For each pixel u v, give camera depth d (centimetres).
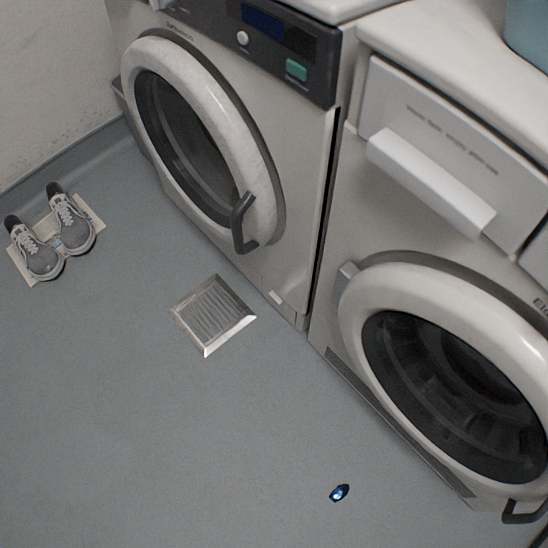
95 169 137.8
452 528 84.3
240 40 47.2
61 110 117.0
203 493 91.3
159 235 124.3
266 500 90.3
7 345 108.9
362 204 51.3
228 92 61.7
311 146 52.1
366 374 72.6
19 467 93.0
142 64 65.6
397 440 95.6
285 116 52.3
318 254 74.7
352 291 57.7
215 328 110.4
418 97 33.4
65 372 105.3
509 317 38.4
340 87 43.2
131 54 66.9
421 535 84.3
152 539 85.9
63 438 97.1
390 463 93.1
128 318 112.3
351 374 94.4
